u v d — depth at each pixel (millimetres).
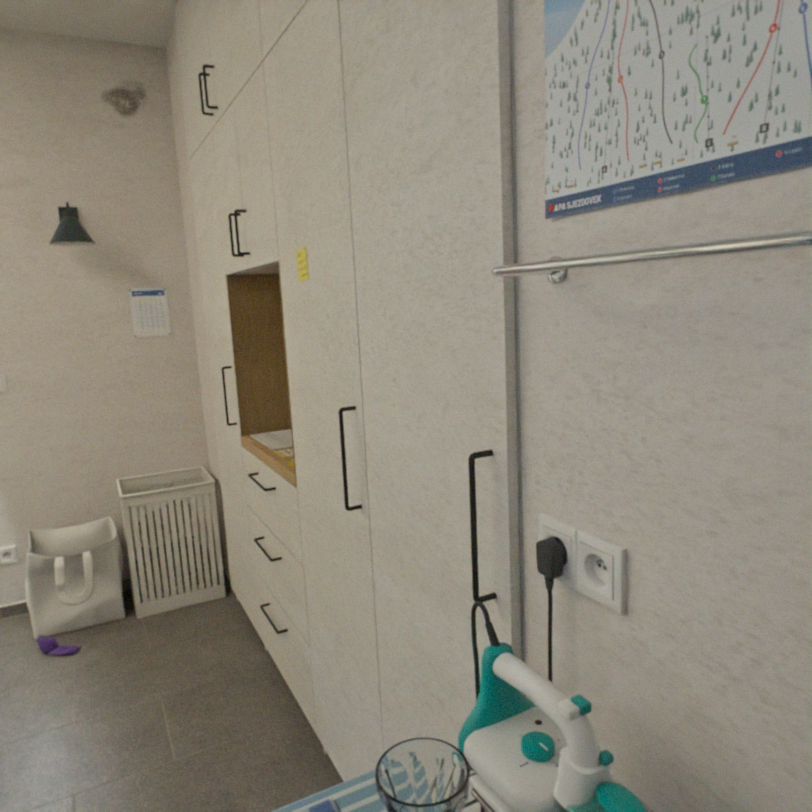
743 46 539
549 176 767
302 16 1369
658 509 684
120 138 2964
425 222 1010
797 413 538
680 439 648
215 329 2634
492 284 869
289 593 2061
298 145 1487
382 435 1257
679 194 615
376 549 1355
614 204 684
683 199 611
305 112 1421
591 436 762
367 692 1512
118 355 3077
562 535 818
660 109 619
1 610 2979
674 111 605
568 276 765
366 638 1474
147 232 3066
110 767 1976
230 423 2462
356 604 1507
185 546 2983
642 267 665
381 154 1117
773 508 567
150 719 2199
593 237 721
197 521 3318
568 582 820
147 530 2973
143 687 2389
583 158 716
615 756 792
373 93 1116
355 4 1137
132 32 2816
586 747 600
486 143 844
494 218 848
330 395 1495
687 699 680
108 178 2962
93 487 3101
